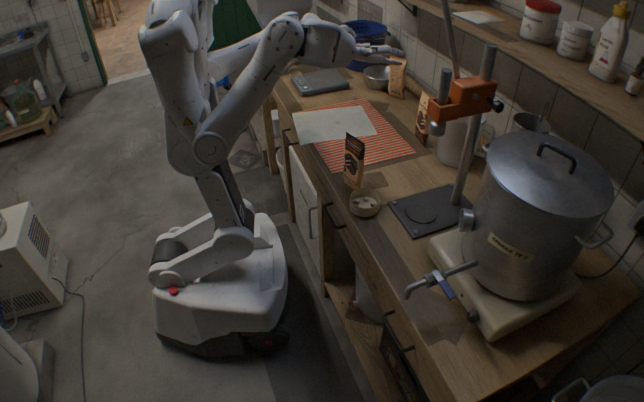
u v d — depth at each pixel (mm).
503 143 707
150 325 1765
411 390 1256
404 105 1499
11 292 1638
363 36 1600
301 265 2033
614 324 917
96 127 3229
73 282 1950
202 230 1557
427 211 1038
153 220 2311
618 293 811
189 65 766
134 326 1758
